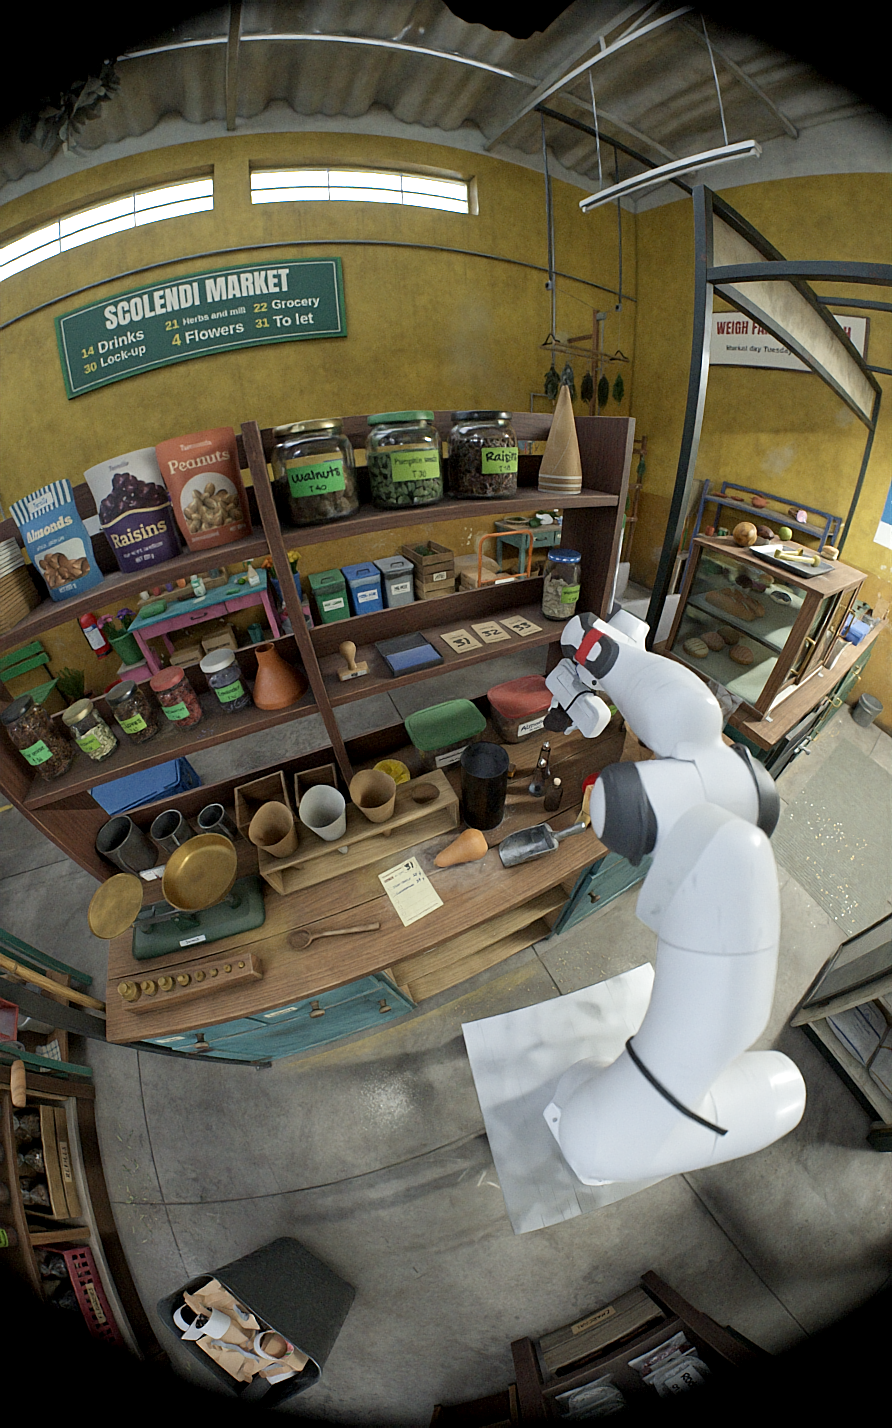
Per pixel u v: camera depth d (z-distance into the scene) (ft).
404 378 7.983
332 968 1.942
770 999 0.636
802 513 6.883
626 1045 0.808
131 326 4.373
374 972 1.994
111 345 4.397
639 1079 0.675
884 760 5.894
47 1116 1.368
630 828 1.074
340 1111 2.771
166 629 7.480
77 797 2.074
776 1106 0.504
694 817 0.915
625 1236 1.415
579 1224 1.642
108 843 2.248
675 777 1.106
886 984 1.771
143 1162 1.721
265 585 8.058
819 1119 1.729
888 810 4.881
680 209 4.858
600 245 6.747
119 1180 1.391
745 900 0.716
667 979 0.789
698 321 2.023
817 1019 2.466
